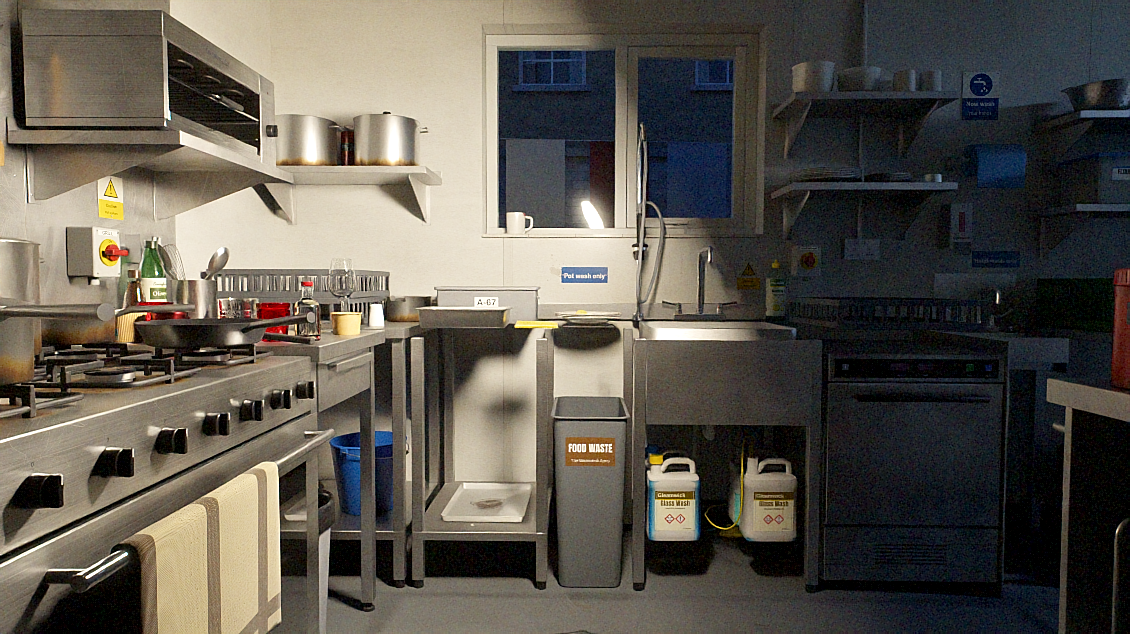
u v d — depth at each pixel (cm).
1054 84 286.5
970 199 289.3
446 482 291.7
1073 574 112.8
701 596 231.0
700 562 259.1
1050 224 284.8
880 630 209.2
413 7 290.2
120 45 158.8
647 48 302.1
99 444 91.6
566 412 274.1
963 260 290.5
